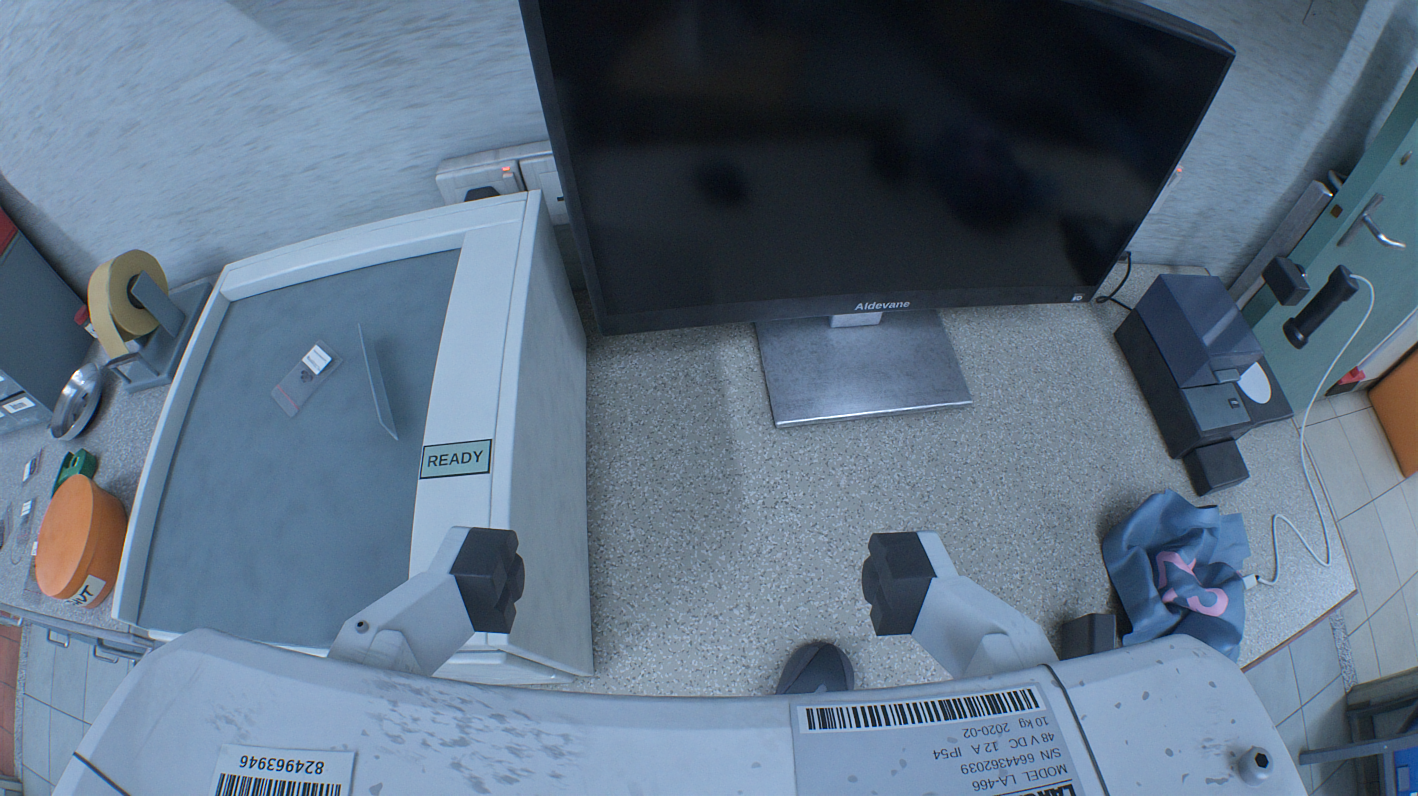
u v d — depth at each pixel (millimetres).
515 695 70
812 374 584
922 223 430
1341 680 921
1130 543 478
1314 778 789
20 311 329
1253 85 412
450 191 477
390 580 293
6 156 240
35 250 344
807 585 486
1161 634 427
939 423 568
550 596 353
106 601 302
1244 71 398
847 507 523
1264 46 360
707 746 64
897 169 380
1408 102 267
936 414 574
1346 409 1436
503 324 363
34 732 768
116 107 290
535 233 410
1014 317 644
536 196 433
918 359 594
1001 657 84
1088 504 516
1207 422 496
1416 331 1055
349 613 281
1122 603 460
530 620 302
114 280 346
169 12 247
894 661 449
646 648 459
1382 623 974
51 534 278
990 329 633
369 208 506
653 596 482
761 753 64
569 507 447
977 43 288
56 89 230
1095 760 57
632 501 528
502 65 408
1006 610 95
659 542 508
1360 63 322
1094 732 61
